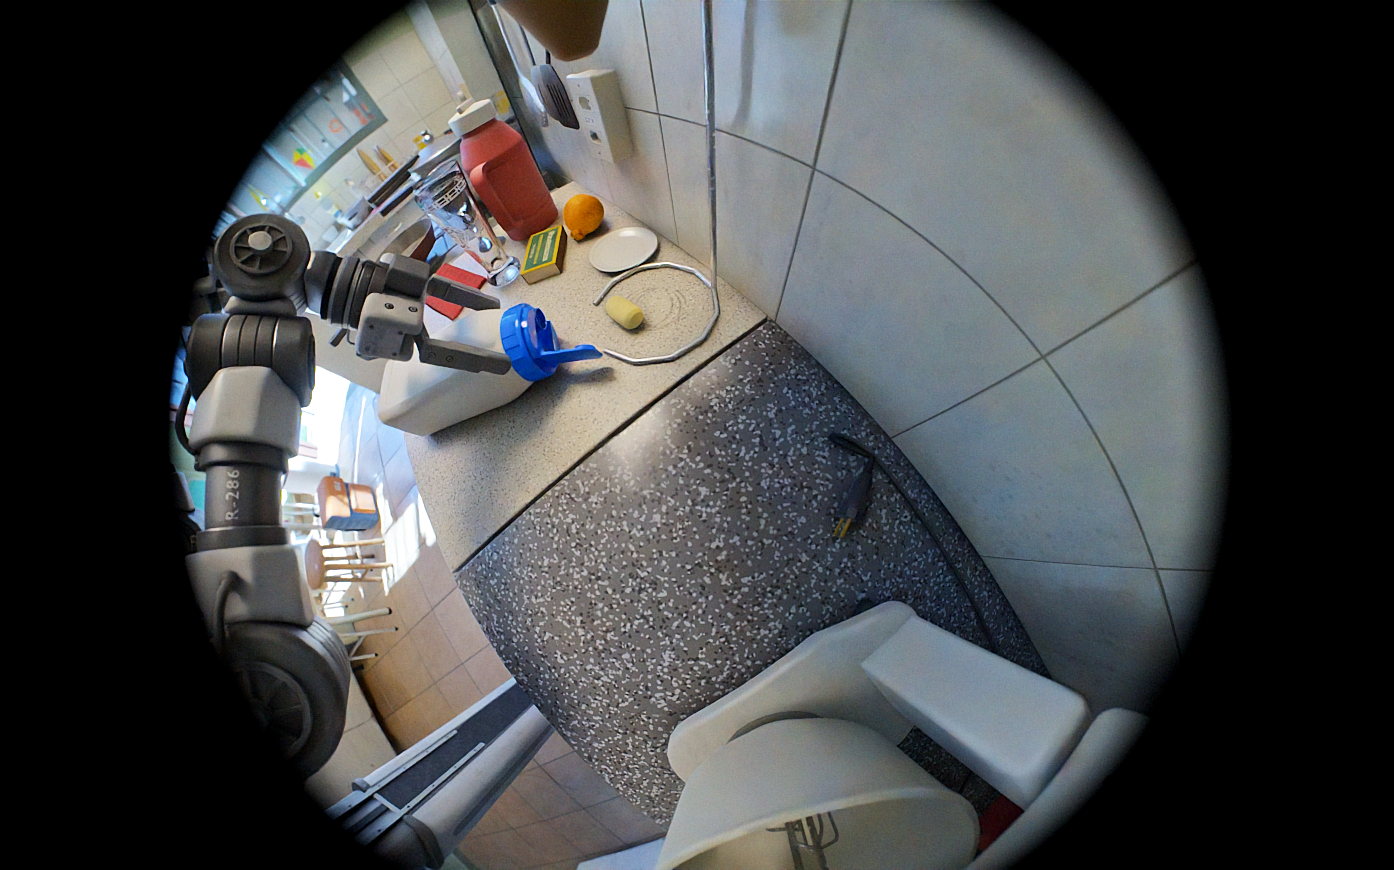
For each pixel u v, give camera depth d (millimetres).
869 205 142
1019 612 219
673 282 369
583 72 177
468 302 259
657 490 299
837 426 307
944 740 109
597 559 283
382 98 407
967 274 122
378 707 837
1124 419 71
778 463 300
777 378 324
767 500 291
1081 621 132
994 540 221
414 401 248
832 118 109
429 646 980
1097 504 101
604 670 250
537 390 337
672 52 123
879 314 205
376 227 651
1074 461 111
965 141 69
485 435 326
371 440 1313
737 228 265
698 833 77
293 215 441
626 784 206
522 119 391
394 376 256
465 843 571
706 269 372
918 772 86
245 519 54
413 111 554
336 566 762
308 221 530
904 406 249
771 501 290
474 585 277
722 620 262
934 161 89
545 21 53
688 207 296
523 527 294
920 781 76
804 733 139
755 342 337
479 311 269
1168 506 53
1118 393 70
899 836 88
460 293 243
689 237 347
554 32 61
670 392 327
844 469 294
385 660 937
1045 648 189
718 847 119
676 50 119
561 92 201
